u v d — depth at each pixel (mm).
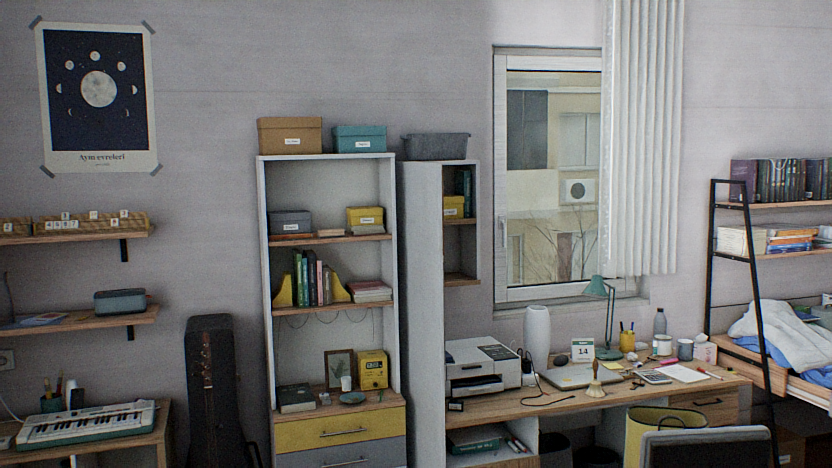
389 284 2852
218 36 2690
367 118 2911
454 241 3080
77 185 2606
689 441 2040
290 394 2759
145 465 2795
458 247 3090
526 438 2749
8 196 2541
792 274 3731
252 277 2851
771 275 3688
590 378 2892
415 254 2699
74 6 2527
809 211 3711
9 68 2489
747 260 3253
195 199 2742
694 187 3464
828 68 3625
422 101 2975
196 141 2715
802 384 3042
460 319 3164
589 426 3456
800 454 3514
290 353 2920
